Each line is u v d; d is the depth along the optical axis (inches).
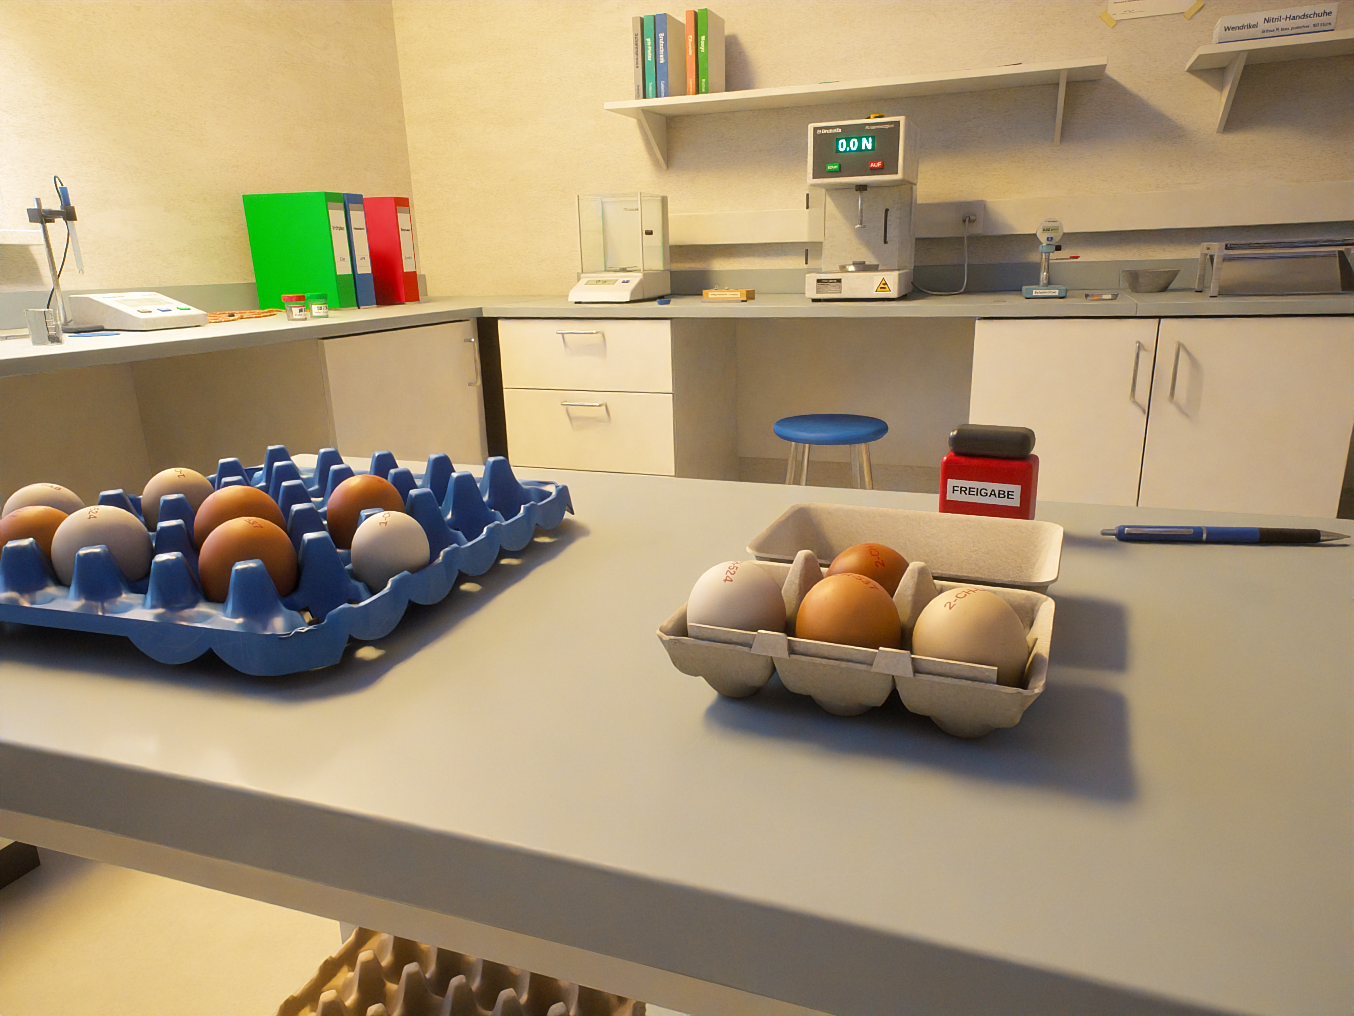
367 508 21.41
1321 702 15.41
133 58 94.31
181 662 17.06
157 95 96.95
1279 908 10.78
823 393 121.59
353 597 19.10
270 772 14.05
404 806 13.08
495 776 13.75
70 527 19.23
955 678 13.51
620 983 13.94
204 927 60.75
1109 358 87.20
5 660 18.34
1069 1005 9.96
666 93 111.38
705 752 14.24
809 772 13.63
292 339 81.65
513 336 108.19
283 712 15.88
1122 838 12.03
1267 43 89.54
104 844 17.39
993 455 23.83
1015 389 90.73
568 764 14.01
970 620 13.60
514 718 15.44
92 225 91.35
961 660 13.55
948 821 12.42
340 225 103.40
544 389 109.30
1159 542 23.52
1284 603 19.50
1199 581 20.82
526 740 14.73
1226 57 93.65
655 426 104.99
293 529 21.21
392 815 12.88
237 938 59.66
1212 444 86.21
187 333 76.83
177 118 99.23
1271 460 84.96
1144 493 89.27
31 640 19.26
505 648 18.18
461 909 12.73
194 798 14.04
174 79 98.66
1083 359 87.97
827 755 14.08
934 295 106.54
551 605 20.33
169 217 99.02
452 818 12.76
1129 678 16.34
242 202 107.64
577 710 15.64
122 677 17.42
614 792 13.26
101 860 17.55
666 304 103.43
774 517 26.53
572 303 110.45
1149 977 9.81
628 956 11.92
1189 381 85.48
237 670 17.56
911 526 21.45
